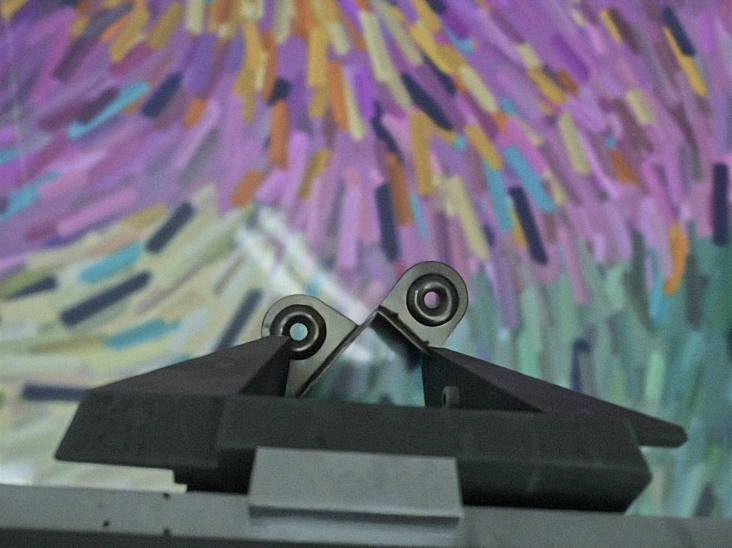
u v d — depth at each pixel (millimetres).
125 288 173
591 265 188
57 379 168
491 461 61
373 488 57
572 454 62
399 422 63
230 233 179
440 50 195
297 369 173
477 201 188
